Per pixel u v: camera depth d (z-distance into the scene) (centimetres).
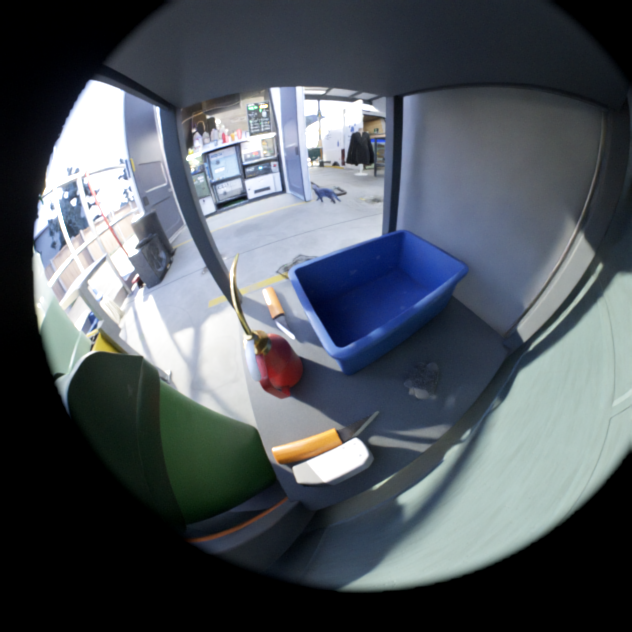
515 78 8.5
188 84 7.2
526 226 23.8
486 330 30.4
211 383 34.9
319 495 9.0
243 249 102.5
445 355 27.4
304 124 129.0
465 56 8.7
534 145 16.2
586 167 9.2
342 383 24.3
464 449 11.9
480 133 24.2
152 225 74.8
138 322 43.1
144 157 62.9
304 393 22.4
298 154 148.1
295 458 12.9
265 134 177.5
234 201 218.2
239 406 31.8
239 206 202.4
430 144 36.1
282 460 12.2
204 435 11.1
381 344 24.0
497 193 27.2
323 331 19.9
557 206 16.8
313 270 32.3
